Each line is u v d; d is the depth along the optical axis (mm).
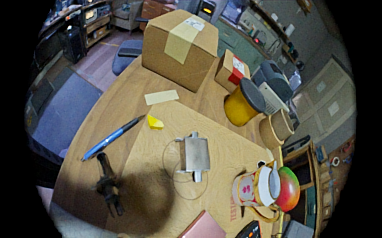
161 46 206
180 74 247
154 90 235
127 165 147
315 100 1142
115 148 150
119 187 118
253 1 1083
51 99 598
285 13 1055
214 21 1689
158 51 215
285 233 373
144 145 174
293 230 344
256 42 1407
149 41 201
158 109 217
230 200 181
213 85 329
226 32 1343
